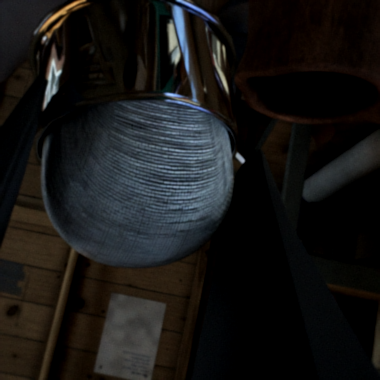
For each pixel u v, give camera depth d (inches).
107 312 61.12
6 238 62.55
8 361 59.44
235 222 5.26
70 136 4.46
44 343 58.42
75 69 4.55
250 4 12.95
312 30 11.02
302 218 49.07
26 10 37.08
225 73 5.22
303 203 48.94
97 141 4.29
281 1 11.63
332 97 14.41
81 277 61.93
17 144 3.71
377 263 53.74
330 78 14.69
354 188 53.74
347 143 40.23
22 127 3.85
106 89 4.36
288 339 3.92
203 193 4.52
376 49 11.05
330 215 65.04
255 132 63.91
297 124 29.71
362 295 32.67
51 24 5.00
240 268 4.93
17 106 3.99
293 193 28.79
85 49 4.59
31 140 4.18
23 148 3.74
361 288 27.82
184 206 4.44
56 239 62.80
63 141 4.51
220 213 4.88
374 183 50.22
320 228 49.48
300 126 29.69
